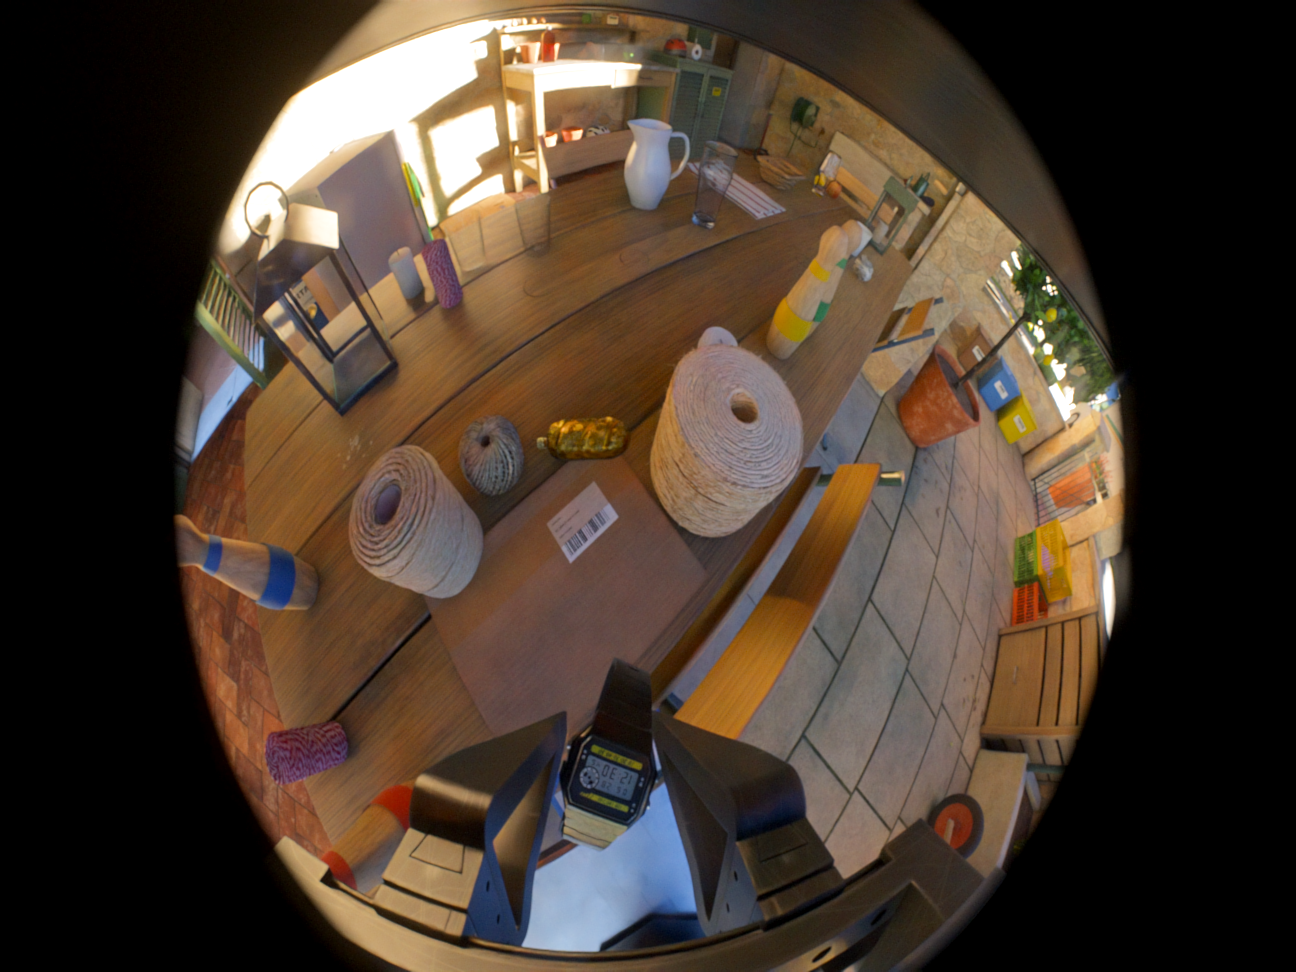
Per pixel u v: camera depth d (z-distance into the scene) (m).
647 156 0.514
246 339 1.095
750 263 0.611
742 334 0.512
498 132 1.503
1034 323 0.653
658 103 1.881
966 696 1.073
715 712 0.263
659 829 0.271
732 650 0.312
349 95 0.635
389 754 0.219
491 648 0.284
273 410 0.312
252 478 0.265
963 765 0.920
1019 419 1.938
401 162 0.761
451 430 0.365
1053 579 1.177
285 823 0.405
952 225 0.845
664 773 0.096
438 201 1.548
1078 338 0.499
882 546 1.309
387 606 0.276
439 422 0.366
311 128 0.578
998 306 1.880
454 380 0.391
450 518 0.238
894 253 0.966
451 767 0.050
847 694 1.033
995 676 1.106
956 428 1.298
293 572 0.211
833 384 0.515
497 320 0.441
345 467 0.317
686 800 0.080
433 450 0.351
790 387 0.487
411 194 0.891
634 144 0.511
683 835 0.072
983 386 2.242
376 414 0.352
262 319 0.163
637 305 0.494
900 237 2.436
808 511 1.298
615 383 0.428
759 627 0.313
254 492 0.260
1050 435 1.775
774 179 0.846
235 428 0.883
